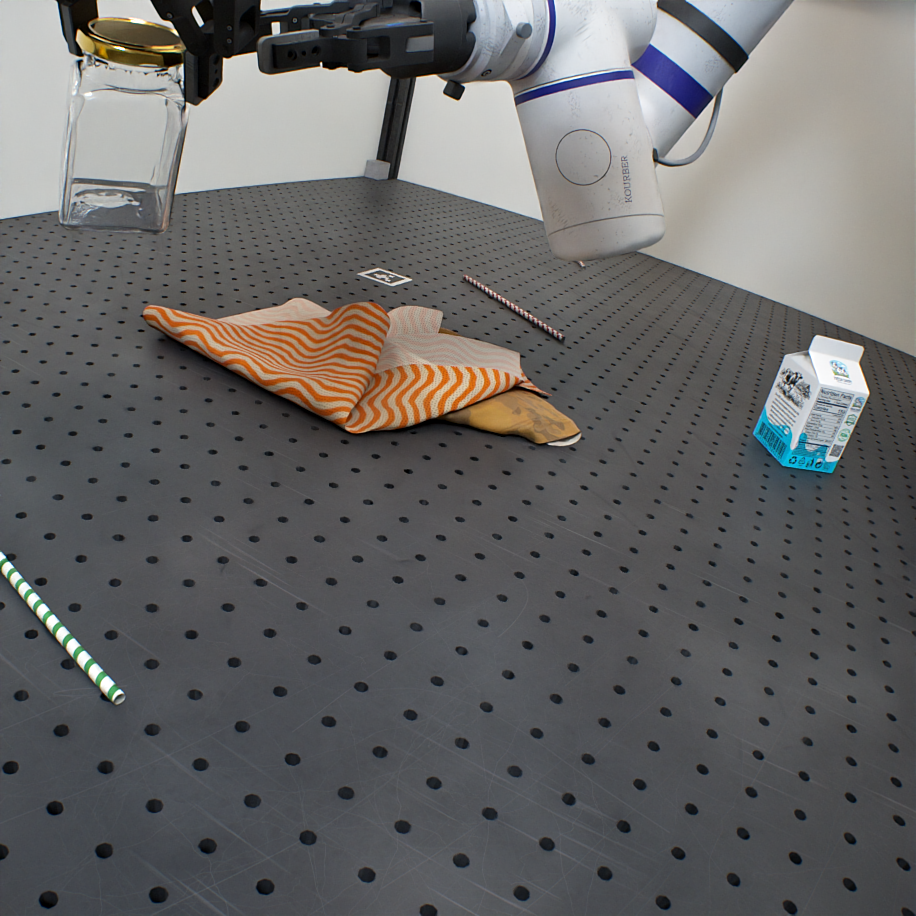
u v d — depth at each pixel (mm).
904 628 416
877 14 1008
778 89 1131
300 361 585
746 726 325
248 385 552
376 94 1441
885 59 1025
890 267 1132
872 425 759
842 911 239
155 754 263
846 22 1035
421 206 1327
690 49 584
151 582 347
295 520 414
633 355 788
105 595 333
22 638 298
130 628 318
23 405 470
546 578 407
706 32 572
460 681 327
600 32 500
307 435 502
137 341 588
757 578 441
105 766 257
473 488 479
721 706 335
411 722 301
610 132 521
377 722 298
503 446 539
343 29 401
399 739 292
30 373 509
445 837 254
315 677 315
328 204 1196
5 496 381
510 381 564
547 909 231
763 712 334
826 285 1204
